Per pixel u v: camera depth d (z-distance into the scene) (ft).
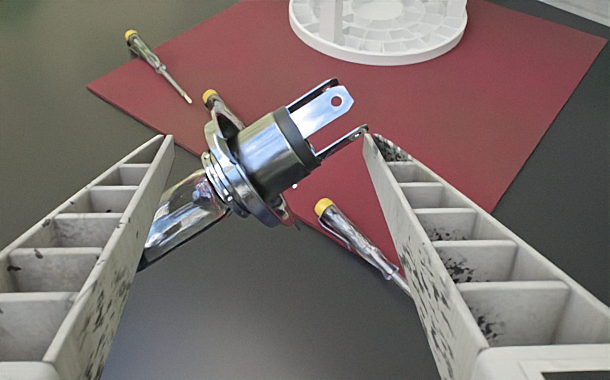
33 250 0.308
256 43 1.768
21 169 1.348
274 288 1.095
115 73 1.639
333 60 1.695
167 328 1.030
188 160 1.373
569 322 0.285
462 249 0.321
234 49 1.741
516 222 1.224
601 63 1.708
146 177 0.409
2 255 0.302
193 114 1.493
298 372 0.967
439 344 0.291
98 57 1.726
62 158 1.378
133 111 1.502
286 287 1.097
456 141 1.411
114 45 1.780
